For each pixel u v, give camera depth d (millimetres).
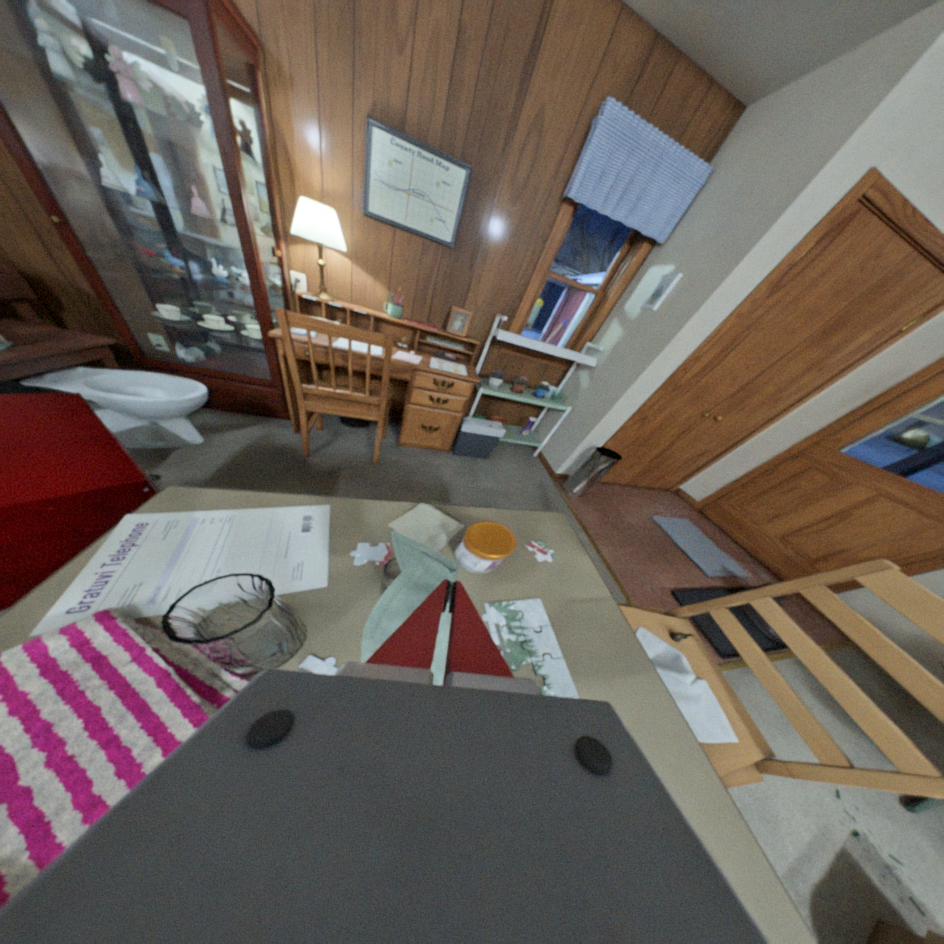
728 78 1152
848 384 1747
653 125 1252
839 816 861
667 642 767
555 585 545
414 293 1655
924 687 479
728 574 1757
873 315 1430
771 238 1099
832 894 717
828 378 1744
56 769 219
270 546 451
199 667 304
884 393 1599
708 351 1478
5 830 195
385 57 1038
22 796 207
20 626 299
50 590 331
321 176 1249
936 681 473
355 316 1664
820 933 658
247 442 1569
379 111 1131
